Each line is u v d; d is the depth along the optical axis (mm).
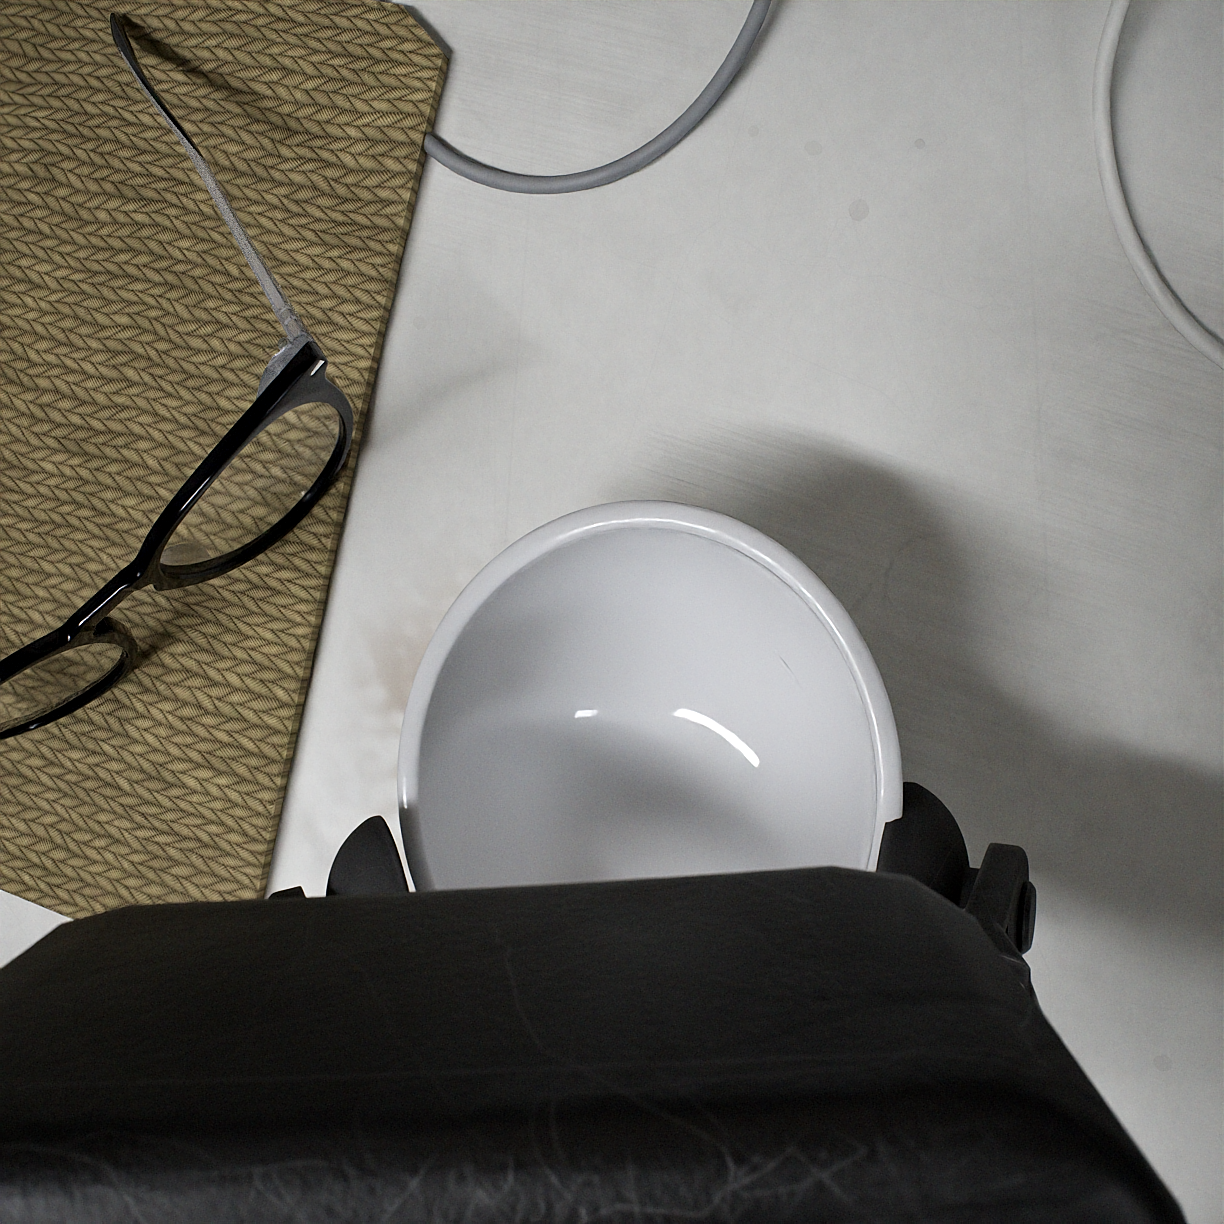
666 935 52
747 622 269
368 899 59
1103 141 270
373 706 309
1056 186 279
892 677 283
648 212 298
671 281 297
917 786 233
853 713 250
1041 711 276
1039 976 275
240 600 312
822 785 266
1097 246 277
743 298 293
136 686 318
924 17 286
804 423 289
